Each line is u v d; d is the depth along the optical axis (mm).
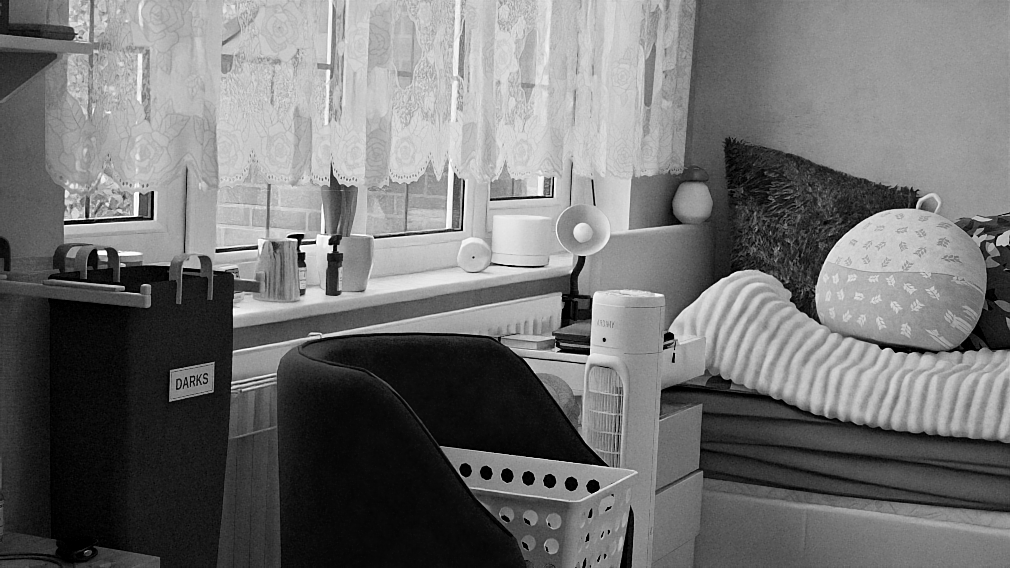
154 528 2241
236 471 2910
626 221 4779
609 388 3288
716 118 5185
